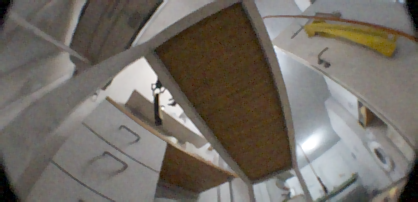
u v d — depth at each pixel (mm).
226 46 401
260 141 598
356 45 577
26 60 293
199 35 385
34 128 63
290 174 2569
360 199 1644
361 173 2116
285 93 442
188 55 413
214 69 436
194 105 498
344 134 1963
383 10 380
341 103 1827
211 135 529
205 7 319
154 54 388
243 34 383
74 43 571
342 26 648
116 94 1176
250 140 592
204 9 321
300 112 2728
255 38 387
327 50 804
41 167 337
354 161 2544
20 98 322
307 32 1098
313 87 2426
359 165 2319
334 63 699
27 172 243
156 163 567
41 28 304
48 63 482
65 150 292
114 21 540
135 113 1223
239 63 426
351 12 696
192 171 858
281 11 1777
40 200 123
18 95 301
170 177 911
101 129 466
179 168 841
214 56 416
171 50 404
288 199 1913
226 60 422
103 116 511
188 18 332
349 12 718
